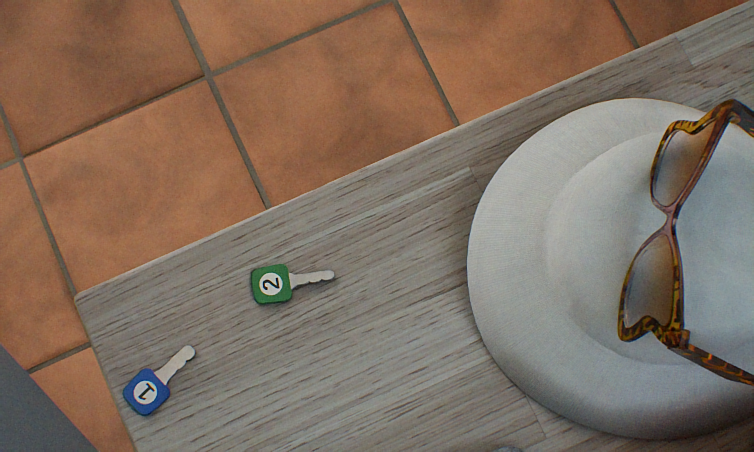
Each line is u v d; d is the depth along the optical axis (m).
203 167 1.865
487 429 0.961
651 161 0.918
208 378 0.970
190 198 1.853
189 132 1.879
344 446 0.958
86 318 0.982
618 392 0.941
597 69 1.036
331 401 0.966
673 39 1.042
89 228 1.841
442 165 1.014
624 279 0.900
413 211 1.004
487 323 0.968
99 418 1.772
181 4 1.934
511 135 1.020
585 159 0.968
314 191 1.009
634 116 0.988
